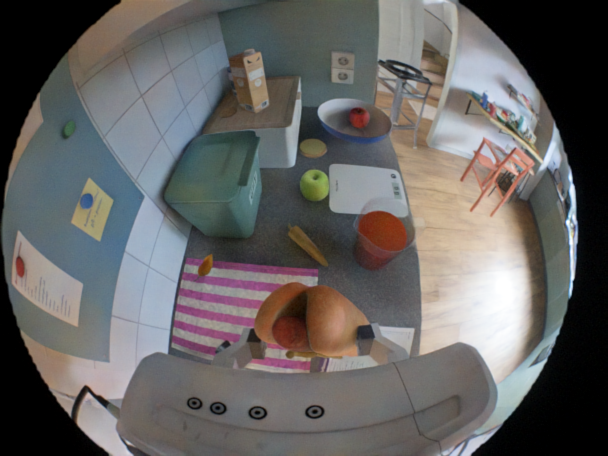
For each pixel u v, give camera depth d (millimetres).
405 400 60
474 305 1147
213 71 538
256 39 529
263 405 71
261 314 122
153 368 83
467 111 1301
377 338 118
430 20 1328
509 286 1114
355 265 501
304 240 511
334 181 595
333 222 558
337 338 106
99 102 177
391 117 1583
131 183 320
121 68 185
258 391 79
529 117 652
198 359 419
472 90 1041
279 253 531
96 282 232
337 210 552
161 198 435
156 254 426
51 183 122
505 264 1225
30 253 81
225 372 90
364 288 474
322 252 524
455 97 1239
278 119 527
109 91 188
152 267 410
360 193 571
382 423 53
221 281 504
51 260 130
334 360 405
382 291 466
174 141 448
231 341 436
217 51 511
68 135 125
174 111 414
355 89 709
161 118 374
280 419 63
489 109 869
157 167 403
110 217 272
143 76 259
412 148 1922
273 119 529
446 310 1188
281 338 109
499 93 811
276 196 608
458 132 1607
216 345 432
